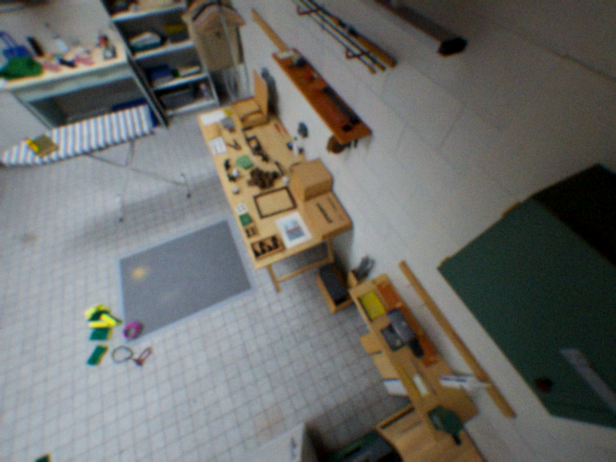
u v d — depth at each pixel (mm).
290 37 1468
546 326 452
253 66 2507
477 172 634
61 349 2043
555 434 793
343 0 931
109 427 1775
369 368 1925
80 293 2279
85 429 1772
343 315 2129
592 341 390
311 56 1322
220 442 1720
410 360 1139
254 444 1710
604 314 362
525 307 476
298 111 1817
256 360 1971
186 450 1702
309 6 1048
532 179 524
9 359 2013
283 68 1346
